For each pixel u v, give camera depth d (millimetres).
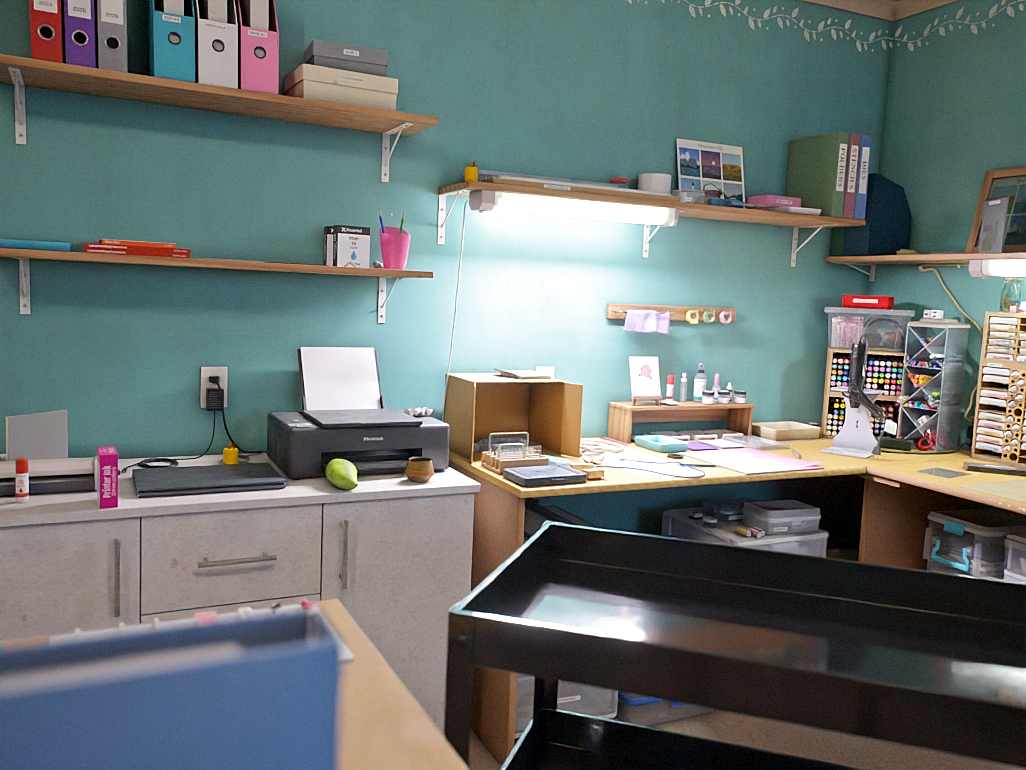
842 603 1420
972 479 2611
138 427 2400
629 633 1251
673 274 3122
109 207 2309
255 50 2194
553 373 2946
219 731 395
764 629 1291
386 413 2425
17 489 1889
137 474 2108
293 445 2185
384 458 2378
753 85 3181
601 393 3046
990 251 2883
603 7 2878
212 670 391
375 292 2648
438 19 2640
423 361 2741
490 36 2718
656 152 3032
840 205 3108
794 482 3492
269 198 2482
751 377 3334
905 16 3376
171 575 1955
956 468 2776
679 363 3178
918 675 1160
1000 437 2925
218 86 2160
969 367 3148
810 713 1004
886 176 3461
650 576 1507
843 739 2579
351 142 2566
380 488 2157
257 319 2505
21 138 2206
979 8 3115
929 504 2995
